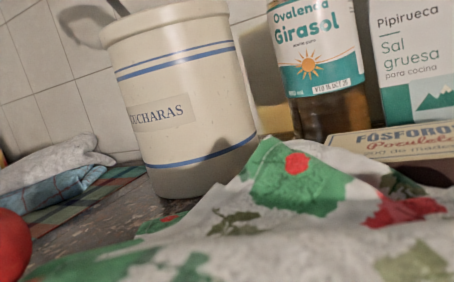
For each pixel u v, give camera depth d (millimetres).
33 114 692
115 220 281
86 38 539
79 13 529
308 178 137
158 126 271
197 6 254
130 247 118
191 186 279
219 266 67
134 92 272
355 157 179
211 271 66
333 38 265
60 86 615
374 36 261
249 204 138
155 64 256
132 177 473
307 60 273
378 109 354
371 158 190
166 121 267
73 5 530
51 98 641
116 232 256
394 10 249
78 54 561
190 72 259
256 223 125
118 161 601
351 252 75
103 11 502
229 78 280
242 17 397
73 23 543
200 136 269
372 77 347
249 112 306
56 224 365
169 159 277
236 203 140
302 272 67
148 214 275
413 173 178
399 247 78
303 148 201
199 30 259
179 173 278
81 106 603
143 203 303
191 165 274
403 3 245
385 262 73
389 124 277
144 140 287
